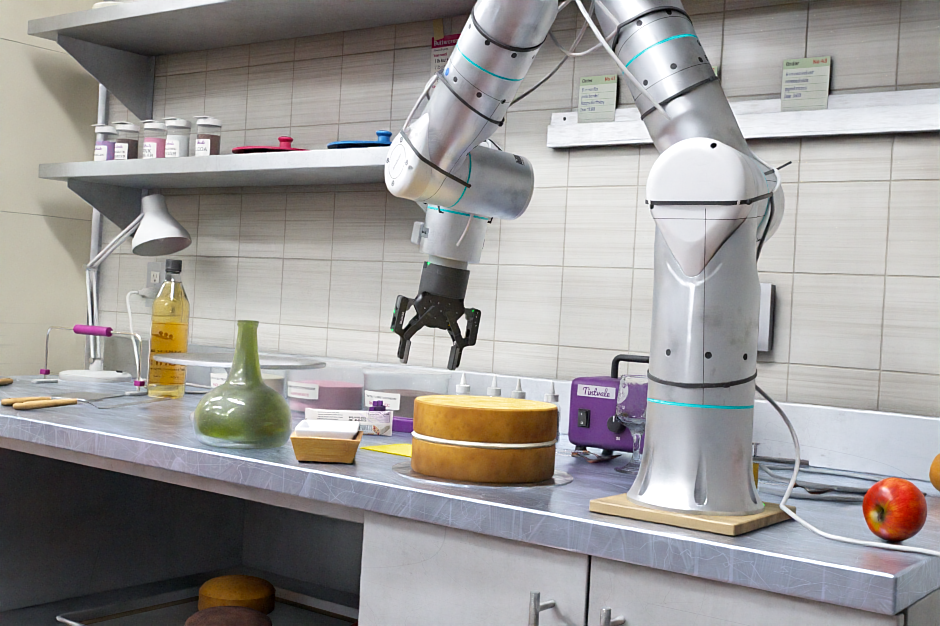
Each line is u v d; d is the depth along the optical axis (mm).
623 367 2124
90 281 3077
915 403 1812
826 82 1901
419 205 2244
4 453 2195
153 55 2950
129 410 2171
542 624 1359
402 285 2446
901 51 1842
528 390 2220
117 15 2572
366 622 1522
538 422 1531
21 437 1964
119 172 2631
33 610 2222
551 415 1557
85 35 2756
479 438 1503
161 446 1744
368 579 1523
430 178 1636
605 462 1798
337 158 2227
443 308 1828
